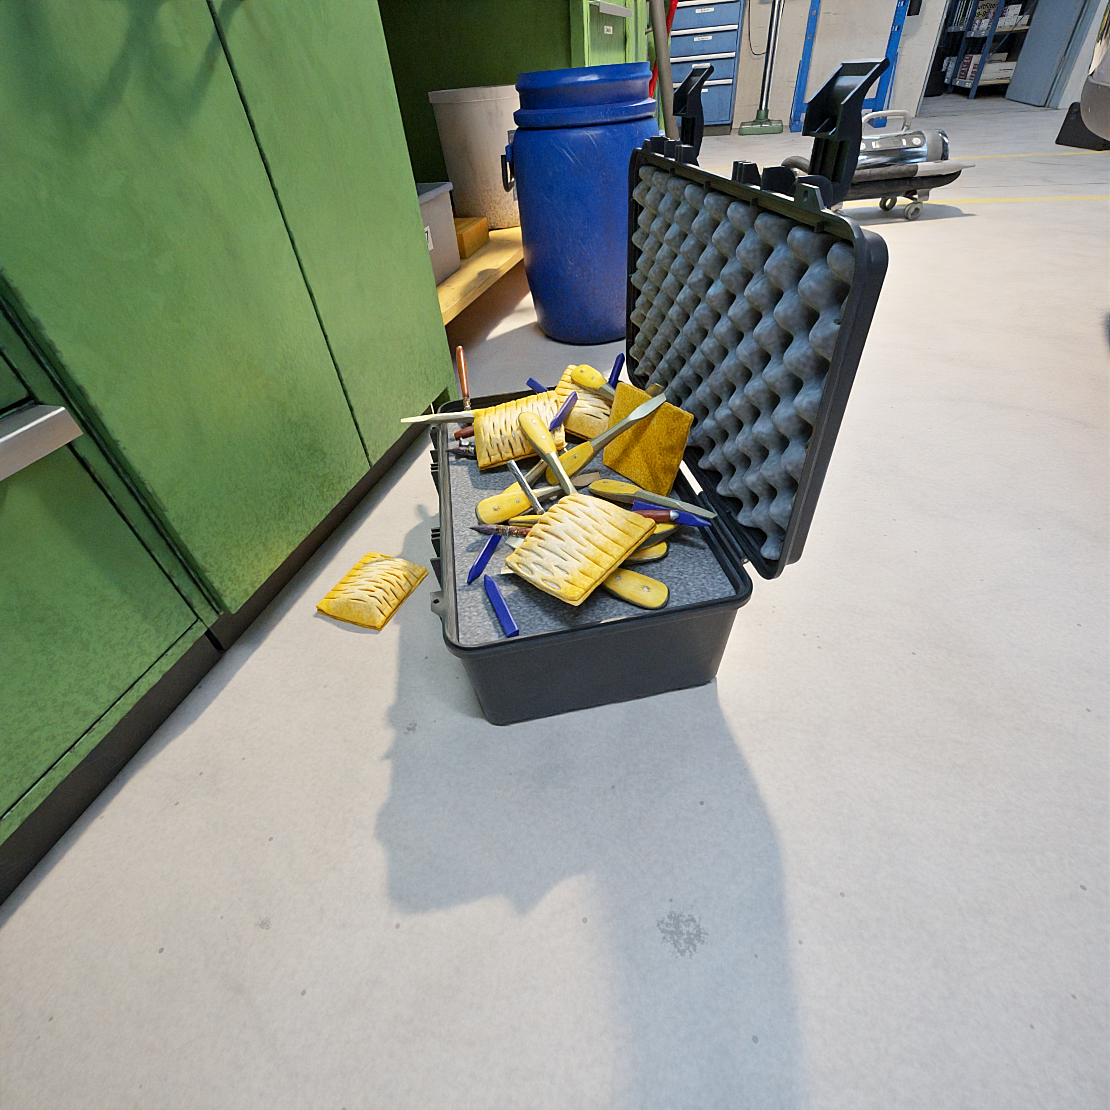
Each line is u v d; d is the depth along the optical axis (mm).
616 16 1956
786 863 474
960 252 1734
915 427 984
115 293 468
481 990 423
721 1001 409
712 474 630
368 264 783
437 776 555
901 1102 364
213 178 540
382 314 828
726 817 506
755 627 670
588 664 540
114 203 458
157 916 478
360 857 502
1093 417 968
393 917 465
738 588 535
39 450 415
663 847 491
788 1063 381
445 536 607
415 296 908
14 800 457
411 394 933
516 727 591
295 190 640
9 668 443
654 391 643
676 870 476
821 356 404
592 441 661
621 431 649
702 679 600
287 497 687
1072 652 612
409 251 876
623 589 532
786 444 481
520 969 432
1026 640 629
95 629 503
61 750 487
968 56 5640
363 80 727
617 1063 387
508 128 1547
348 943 453
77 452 472
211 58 524
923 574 716
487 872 486
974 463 890
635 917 452
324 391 728
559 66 1739
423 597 748
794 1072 378
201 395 556
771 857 479
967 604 674
